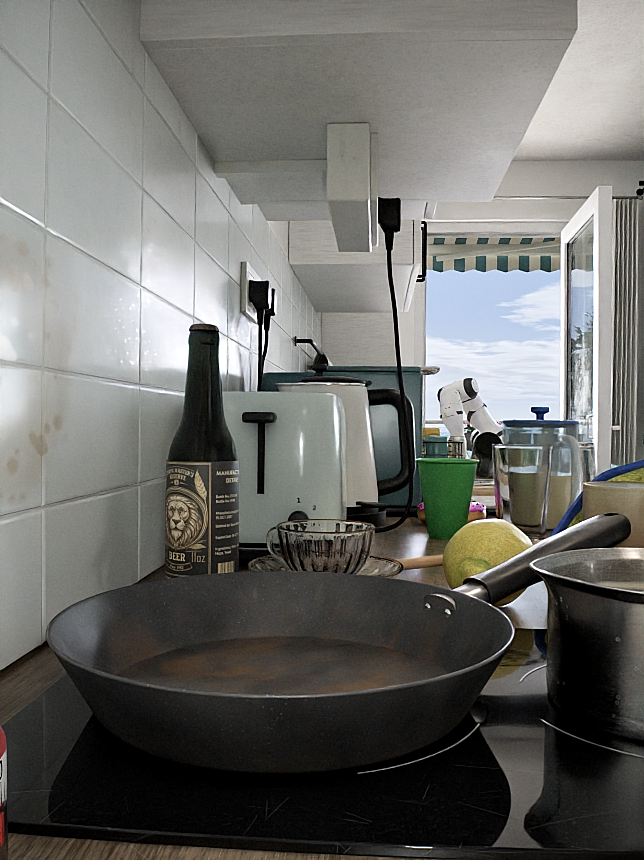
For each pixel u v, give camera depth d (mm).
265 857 254
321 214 1418
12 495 448
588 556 446
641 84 3465
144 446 707
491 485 1508
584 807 278
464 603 444
